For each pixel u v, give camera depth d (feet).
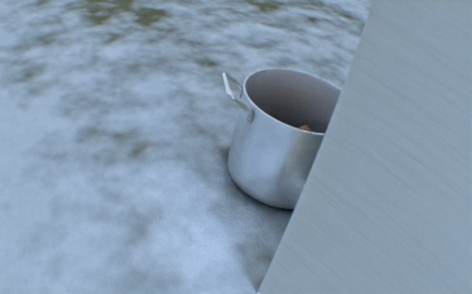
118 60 5.492
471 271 1.457
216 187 3.782
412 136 1.533
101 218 3.141
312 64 6.827
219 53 6.348
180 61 5.824
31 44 5.484
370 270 1.944
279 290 2.643
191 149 4.169
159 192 3.558
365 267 1.965
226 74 3.412
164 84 5.163
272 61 6.527
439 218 1.537
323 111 4.148
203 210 3.503
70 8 7.092
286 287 2.567
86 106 4.394
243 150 3.544
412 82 1.451
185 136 4.330
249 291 2.901
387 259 1.834
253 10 8.877
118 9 7.369
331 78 6.511
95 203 3.256
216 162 4.084
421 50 1.369
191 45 6.406
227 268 3.041
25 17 6.426
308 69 6.594
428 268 1.649
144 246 3.027
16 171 3.280
